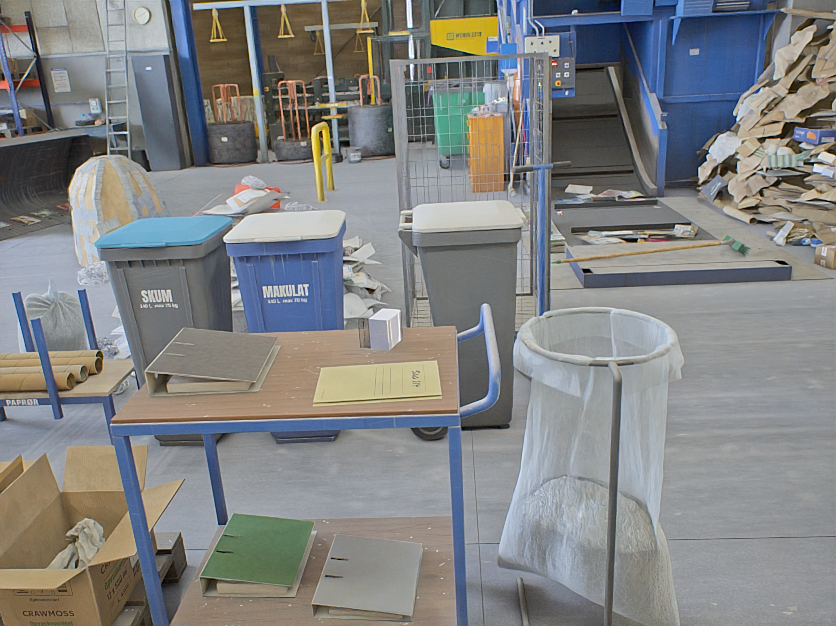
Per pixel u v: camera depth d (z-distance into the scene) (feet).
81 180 22.334
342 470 10.413
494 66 49.774
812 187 22.950
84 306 11.886
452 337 7.087
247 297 10.338
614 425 5.720
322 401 5.848
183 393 6.162
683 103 28.740
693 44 28.005
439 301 10.409
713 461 10.112
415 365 6.449
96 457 7.993
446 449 10.817
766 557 8.171
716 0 26.551
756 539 8.476
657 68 28.325
